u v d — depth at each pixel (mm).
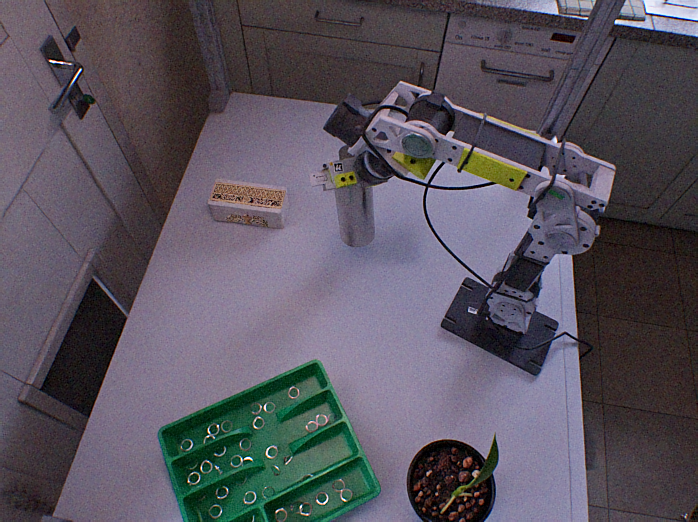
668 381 1755
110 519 848
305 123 1298
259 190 1113
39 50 923
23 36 878
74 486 871
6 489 1027
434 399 965
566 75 1119
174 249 1108
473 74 1532
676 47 1340
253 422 930
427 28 1427
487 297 807
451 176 1228
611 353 1800
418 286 1081
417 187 1209
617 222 2078
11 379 1009
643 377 1760
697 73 1400
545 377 991
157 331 1015
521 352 1004
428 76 1567
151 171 1438
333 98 1720
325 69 1621
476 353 1012
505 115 1645
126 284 1422
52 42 945
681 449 1643
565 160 667
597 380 1751
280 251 1113
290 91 1725
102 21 1094
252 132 1279
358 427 936
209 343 1006
